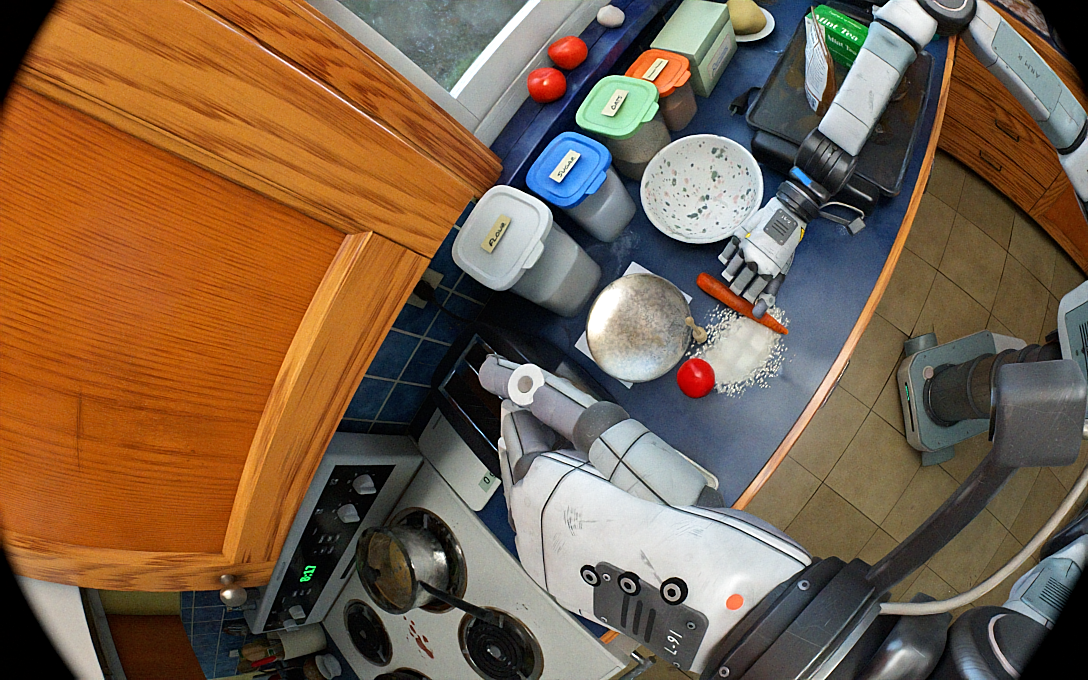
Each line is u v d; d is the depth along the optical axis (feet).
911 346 3.379
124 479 0.575
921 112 1.422
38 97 0.165
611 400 2.114
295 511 1.047
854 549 3.439
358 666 2.718
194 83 0.392
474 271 1.930
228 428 0.785
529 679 2.027
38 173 0.231
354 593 2.886
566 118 2.183
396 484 2.701
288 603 2.487
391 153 0.735
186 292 0.581
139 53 0.286
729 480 1.856
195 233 0.547
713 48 2.094
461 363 1.986
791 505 3.985
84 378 0.440
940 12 0.676
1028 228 2.709
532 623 2.135
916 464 3.301
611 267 2.425
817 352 1.778
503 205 1.954
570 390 0.510
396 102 1.564
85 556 0.463
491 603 2.293
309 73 1.228
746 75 2.233
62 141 0.252
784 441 1.770
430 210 0.880
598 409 0.475
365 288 0.868
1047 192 1.962
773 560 0.294
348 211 0.739
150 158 0.414
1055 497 1.816
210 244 0.581
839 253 1.801
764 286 1.638
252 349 0.754
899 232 1.636
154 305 0.535
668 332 2.155
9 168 0.165
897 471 3.415
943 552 2.763
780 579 0.279
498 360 0.586
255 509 0.920
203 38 0.358
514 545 2.319
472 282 2.594
